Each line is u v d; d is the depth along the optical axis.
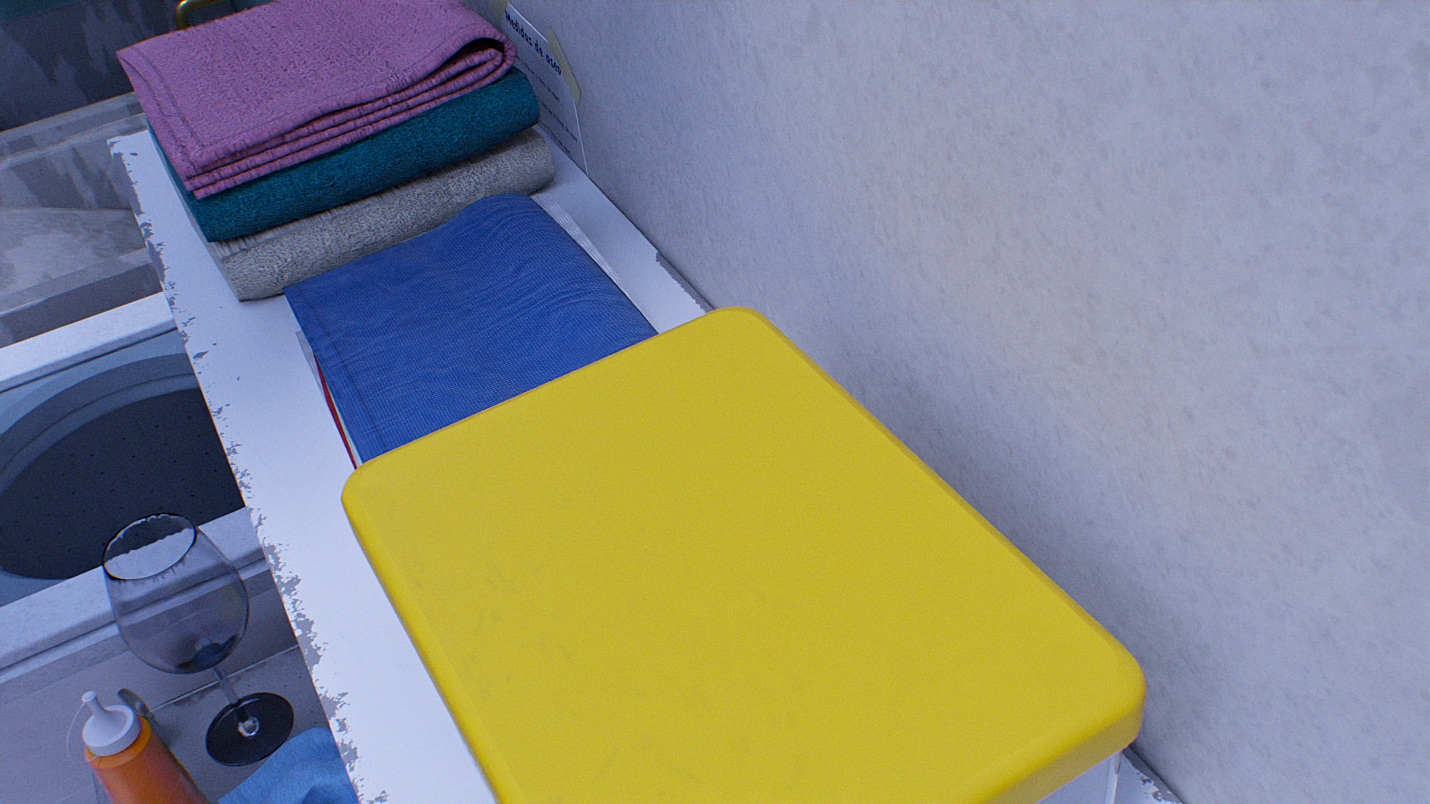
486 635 0.429
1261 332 0.354
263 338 0.754
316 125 0.739
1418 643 0.347
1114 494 0.448
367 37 0.815
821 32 0.506
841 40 0.495
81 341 1.678
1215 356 0.375
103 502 1.781
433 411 0.614
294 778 1.176
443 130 0.769
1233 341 0.365
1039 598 0.418
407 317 0.677
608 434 0.496
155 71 0.826
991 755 0.378
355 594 0.600
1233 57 0.326
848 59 0.496
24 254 2.062
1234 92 0.330
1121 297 0.403
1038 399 0.468
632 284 0.758
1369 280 0.314
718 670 0.409
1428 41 0.276
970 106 0.436
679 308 0.736
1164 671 0.463
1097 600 0.486
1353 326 0.324
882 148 0.499
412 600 0.444
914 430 0.568
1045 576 0.426
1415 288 0.303
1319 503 0.360
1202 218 0.358
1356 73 0.295
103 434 1.741
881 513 0.452
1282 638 0.397
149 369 1.703
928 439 0.560
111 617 1.333
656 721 0.398
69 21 2.553
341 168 0.753
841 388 0.504
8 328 1.842
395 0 0.829
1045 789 0.387
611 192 0.825
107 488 1.779
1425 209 0.293
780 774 0.380
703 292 0.743
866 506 0.455
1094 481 0.456
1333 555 0.363
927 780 0.374
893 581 0.429
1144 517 0.438
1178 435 0.404
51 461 1.699
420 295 0.691
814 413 0.493
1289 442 0.361
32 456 1.655
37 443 1.658
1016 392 0.480
